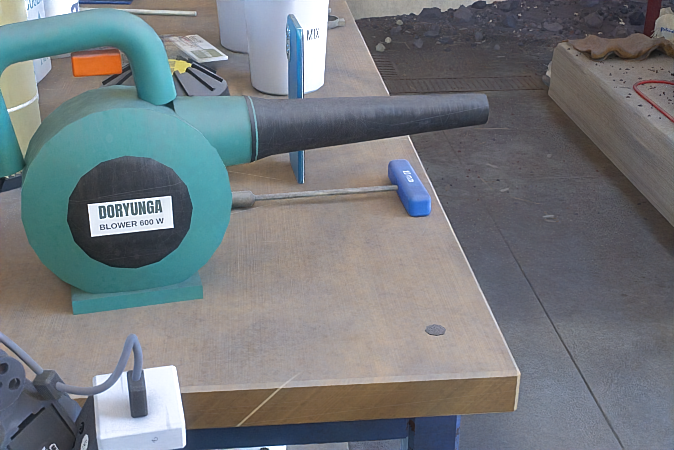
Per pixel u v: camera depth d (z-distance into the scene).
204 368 0.681
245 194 0.917
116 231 0.716
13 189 0.964
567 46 3.879
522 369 2.209
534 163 3.348
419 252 0.844
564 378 2.177
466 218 2.941
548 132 3.630
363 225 0.892
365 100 0.769
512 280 2.589
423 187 0.918
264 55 1.217
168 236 0.730
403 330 0.727
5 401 0.388
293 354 0.697
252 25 1.211
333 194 0.934
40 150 0.693
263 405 0.670
